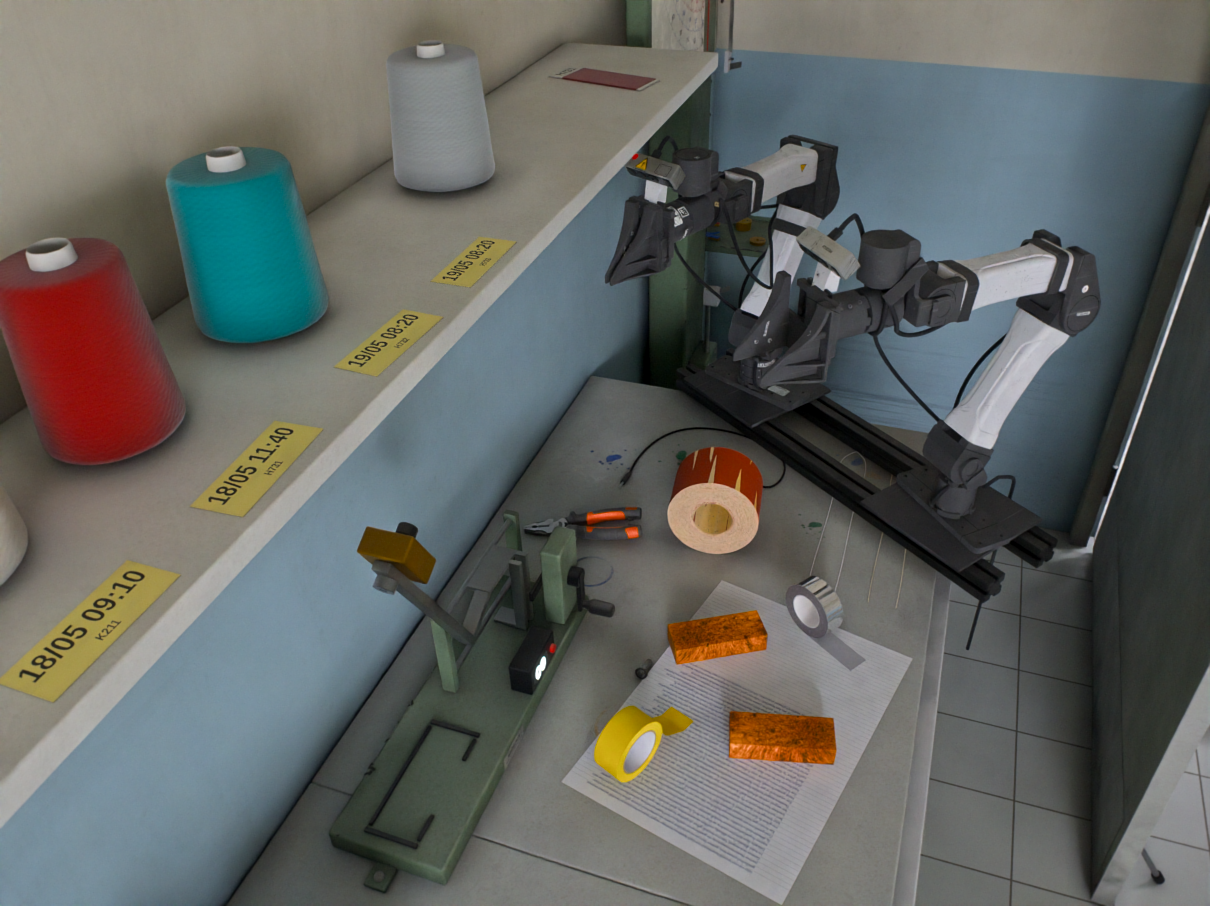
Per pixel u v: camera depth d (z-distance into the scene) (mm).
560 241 1699
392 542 990
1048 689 2429
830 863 1112
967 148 2389
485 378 1508
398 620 1378
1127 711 2016
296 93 963
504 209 1008
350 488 1194
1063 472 2794
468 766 1195
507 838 1148
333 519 1170
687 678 1336
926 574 1488
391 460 1278
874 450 1700
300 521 1106
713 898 1082
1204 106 2164
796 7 2340
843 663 1348
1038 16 2177
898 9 2267
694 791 1192
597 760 1186
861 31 2321
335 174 1049
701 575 1499
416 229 972
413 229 973
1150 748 1788
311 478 663
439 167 1013
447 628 1173
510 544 1410
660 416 1848
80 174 741
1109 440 2631
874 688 1313
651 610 1442
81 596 563
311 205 1019
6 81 668
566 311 1789
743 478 1486
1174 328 2345
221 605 998
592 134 1190
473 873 1113
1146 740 1826
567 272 1758
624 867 1115
